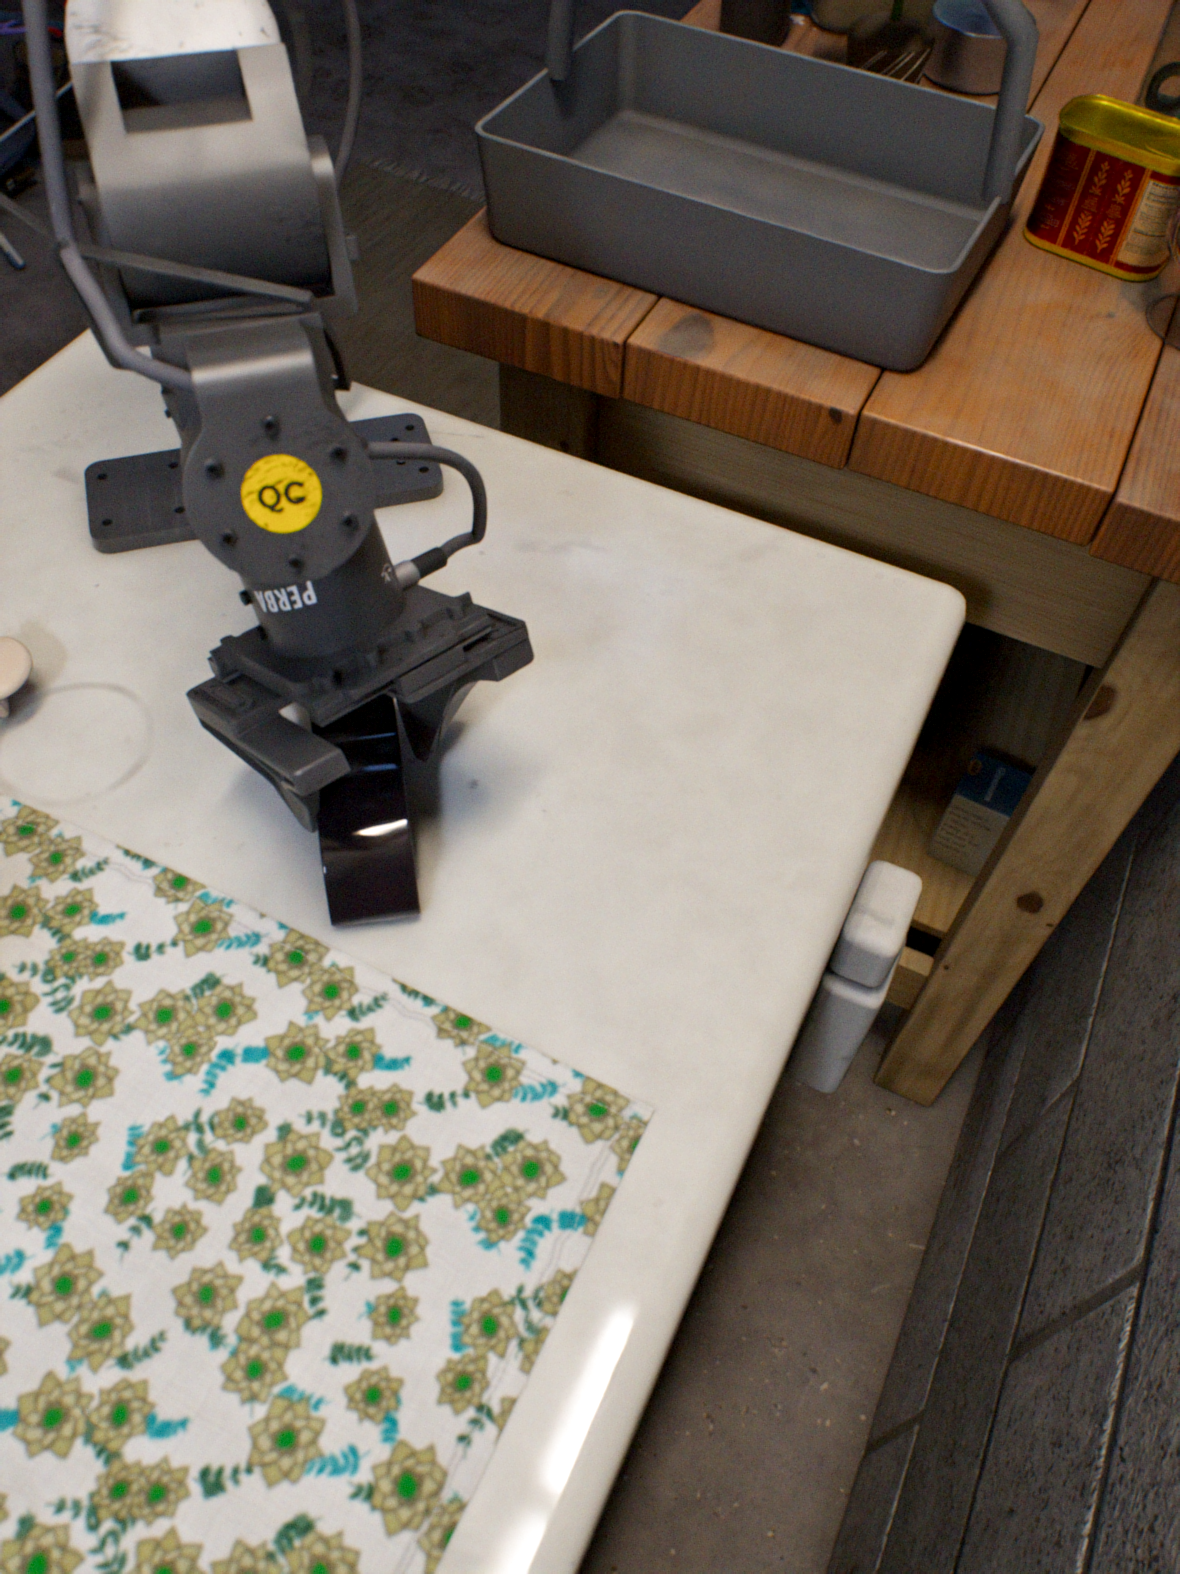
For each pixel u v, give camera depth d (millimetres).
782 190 870
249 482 361
